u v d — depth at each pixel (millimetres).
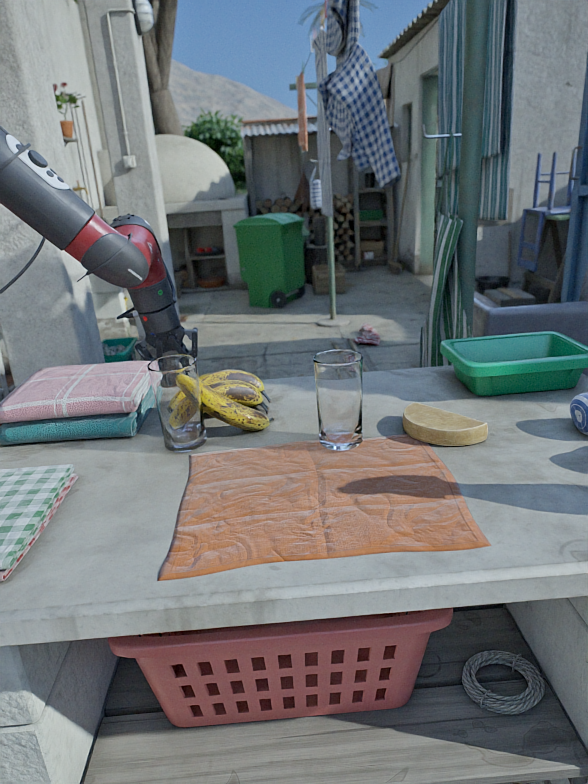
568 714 890
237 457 860
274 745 873
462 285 1431
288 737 883
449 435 840
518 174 4649
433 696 935
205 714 890
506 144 1639
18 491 757
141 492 782
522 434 874
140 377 1003
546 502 700
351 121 1797
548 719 885
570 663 871
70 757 812
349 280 6479
